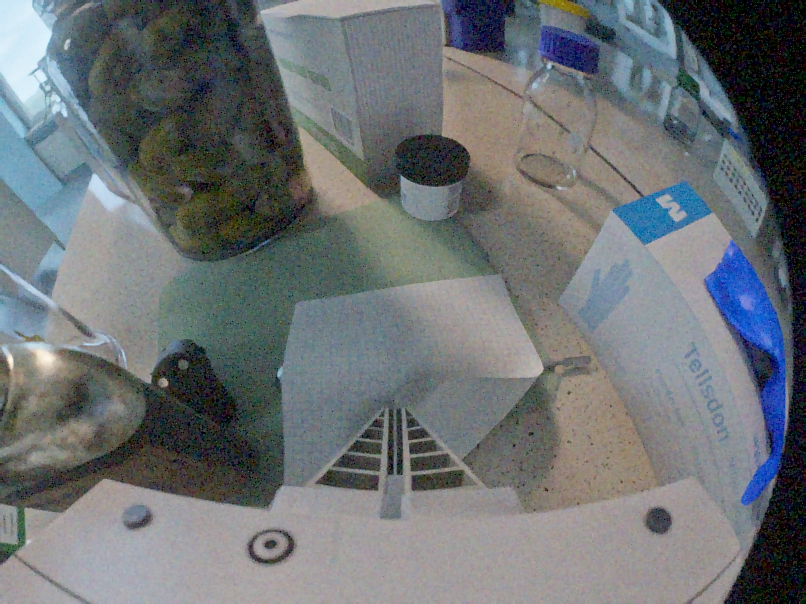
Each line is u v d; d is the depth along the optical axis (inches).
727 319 2.64
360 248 9.52
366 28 6.18
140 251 12.72
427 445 3.77
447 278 8.33
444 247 8.81
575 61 4.94
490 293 7.74
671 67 23.77
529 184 9.34
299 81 10.85
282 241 10.46
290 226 10.93
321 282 9.30
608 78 12.52
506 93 12.54
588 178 8.84
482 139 10.97
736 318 2.33
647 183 8.01
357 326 7.64
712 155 7.21
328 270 9.43
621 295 4.96
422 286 8.35
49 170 108.35
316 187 11.62
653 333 4.28
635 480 4.80
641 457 4.96
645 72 13.19
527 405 6.36
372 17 5.92
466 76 14.10
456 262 8.48
